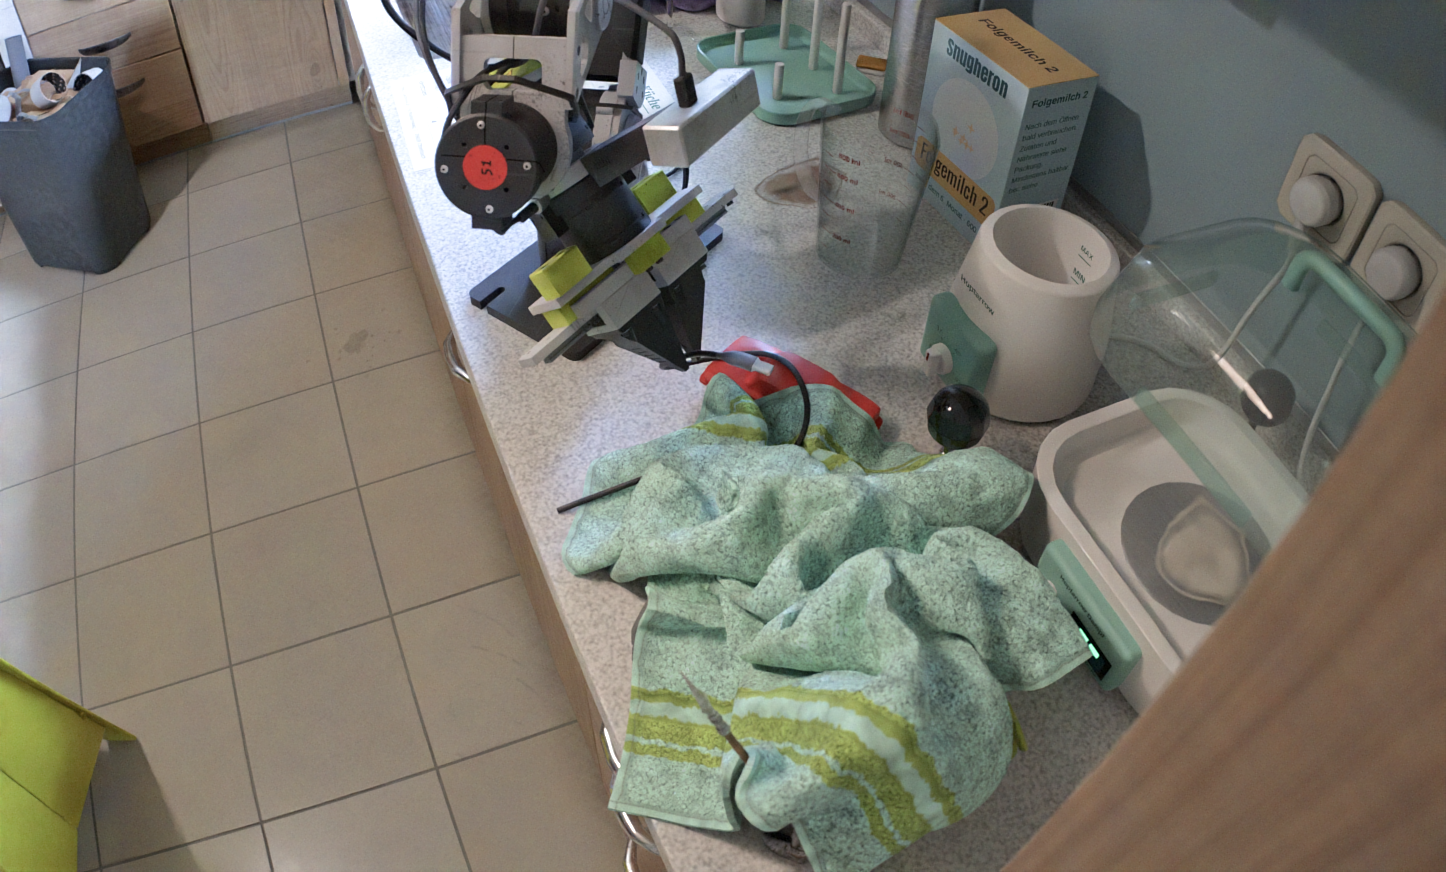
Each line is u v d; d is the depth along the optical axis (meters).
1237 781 0.147
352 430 1.944
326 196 2.444
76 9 2.080
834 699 0.474
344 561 1.746
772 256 0.924
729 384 0.761
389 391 2.014
